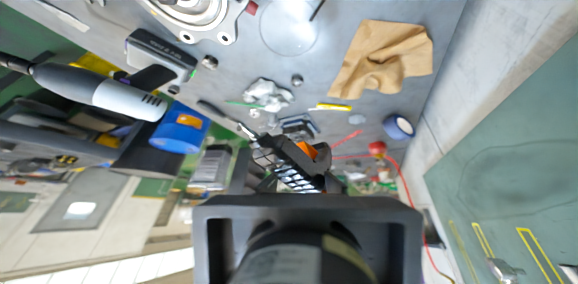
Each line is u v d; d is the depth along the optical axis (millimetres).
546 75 179
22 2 289
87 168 4089
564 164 181
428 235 889
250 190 2975
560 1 170
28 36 1044
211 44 350
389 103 512
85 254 3762
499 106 247
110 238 4151
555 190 196
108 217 4191
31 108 1506
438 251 773
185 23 203
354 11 282
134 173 1767
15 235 3092
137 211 4715
